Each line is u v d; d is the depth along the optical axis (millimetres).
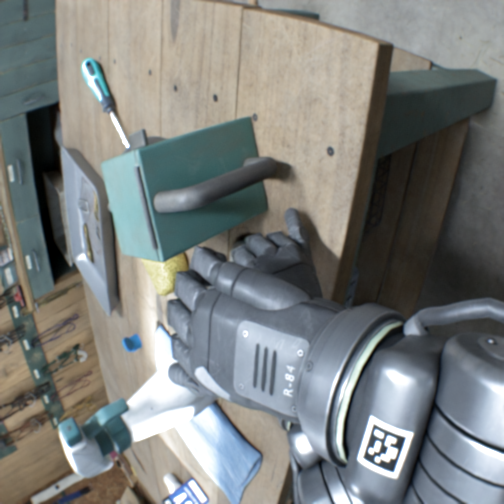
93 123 677
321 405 149
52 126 2209
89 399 3482
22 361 2777
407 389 123
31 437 3112
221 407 632
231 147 364
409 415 122
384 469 126
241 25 350
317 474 223
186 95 445
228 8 352
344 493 204
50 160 2349
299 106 332
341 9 1064
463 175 959
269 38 329
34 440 3154
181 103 457
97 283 882
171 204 299
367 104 282
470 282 1032
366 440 131
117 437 345
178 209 299
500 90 797
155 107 502
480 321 1035
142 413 361
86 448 309
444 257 1081
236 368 198
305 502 214
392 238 942
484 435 95
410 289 942
